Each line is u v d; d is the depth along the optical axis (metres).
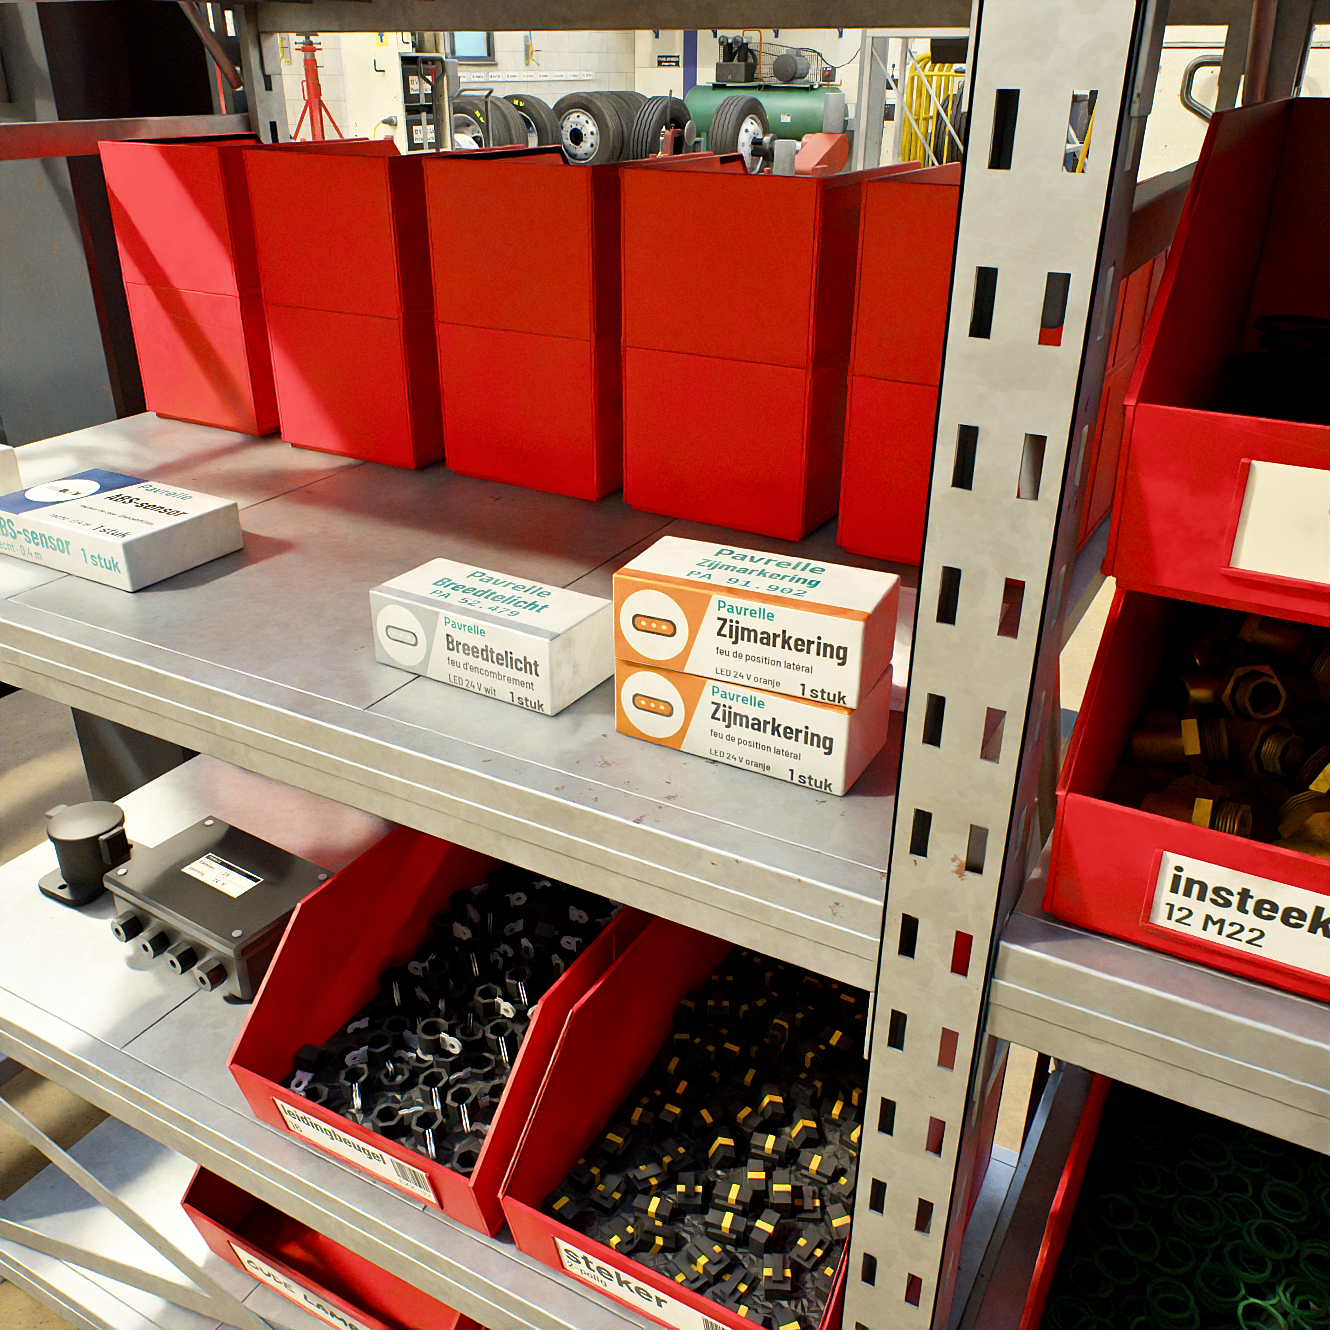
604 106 12.494
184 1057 0.936
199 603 0.770
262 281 1.014
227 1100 0.897
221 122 1.205
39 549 0.817
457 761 0.597
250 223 1.040
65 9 1.221
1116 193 0.359
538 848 0.587
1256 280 0.653
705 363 0.848
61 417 1.312
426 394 1.005
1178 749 0.560
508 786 0.580
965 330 0.388
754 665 0.565
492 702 0.653
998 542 0.410
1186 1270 0.728
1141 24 0.337
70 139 1.073
